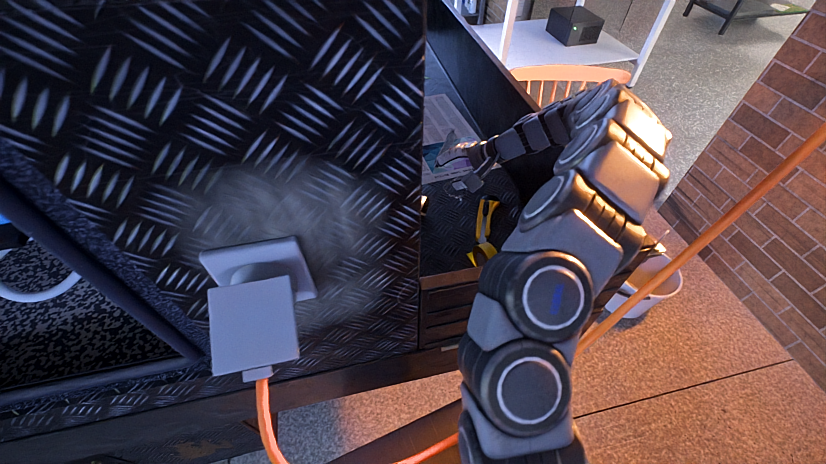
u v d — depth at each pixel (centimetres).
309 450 128.7
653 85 302.9
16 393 48.7
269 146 27.2
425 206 85.0
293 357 31.0
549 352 21.0
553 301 20.7
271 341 31.2
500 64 92.1
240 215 31.7
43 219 29.7
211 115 24.5
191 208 29.9
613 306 160.8
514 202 88.6
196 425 66.3
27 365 57.7
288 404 68.9
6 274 68.9
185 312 40.4
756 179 153.6
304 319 47.4
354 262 40.5
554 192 22.9
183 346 48.2
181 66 21.8
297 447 129.3
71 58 20.3
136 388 52.2
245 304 31.8
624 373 147.1
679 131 259.3
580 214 21.8
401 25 22.9
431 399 140.1
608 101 27.8
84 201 27.2
